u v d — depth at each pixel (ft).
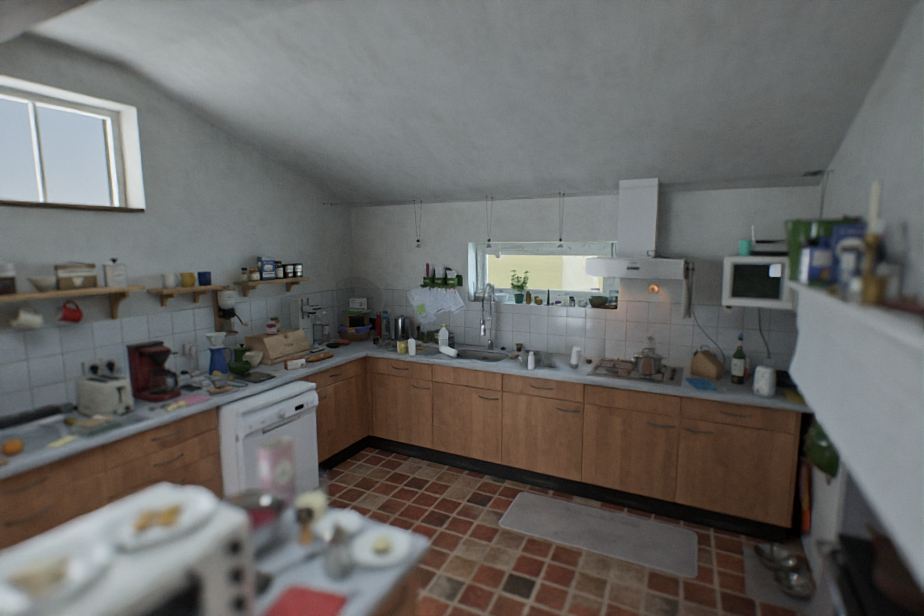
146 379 9.223
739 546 9.299
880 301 4.398
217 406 9.251
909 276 5.291
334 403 12.239
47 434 7.464
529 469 11.437
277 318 12.413
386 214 14.757
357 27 7.201
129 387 8.339
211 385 10.003
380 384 13.186
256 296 12.270
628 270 10.134
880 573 4.548
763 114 7.852
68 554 3.153
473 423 11.989
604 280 12.649
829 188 8.930
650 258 10.377
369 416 13.499
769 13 5.925
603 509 10.604
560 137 9.434
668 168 10.032
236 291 11.735
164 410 8.519
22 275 8.026
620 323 11.931
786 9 5.834
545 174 11.103
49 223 8.319
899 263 5.573
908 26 5.706
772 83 7.117
